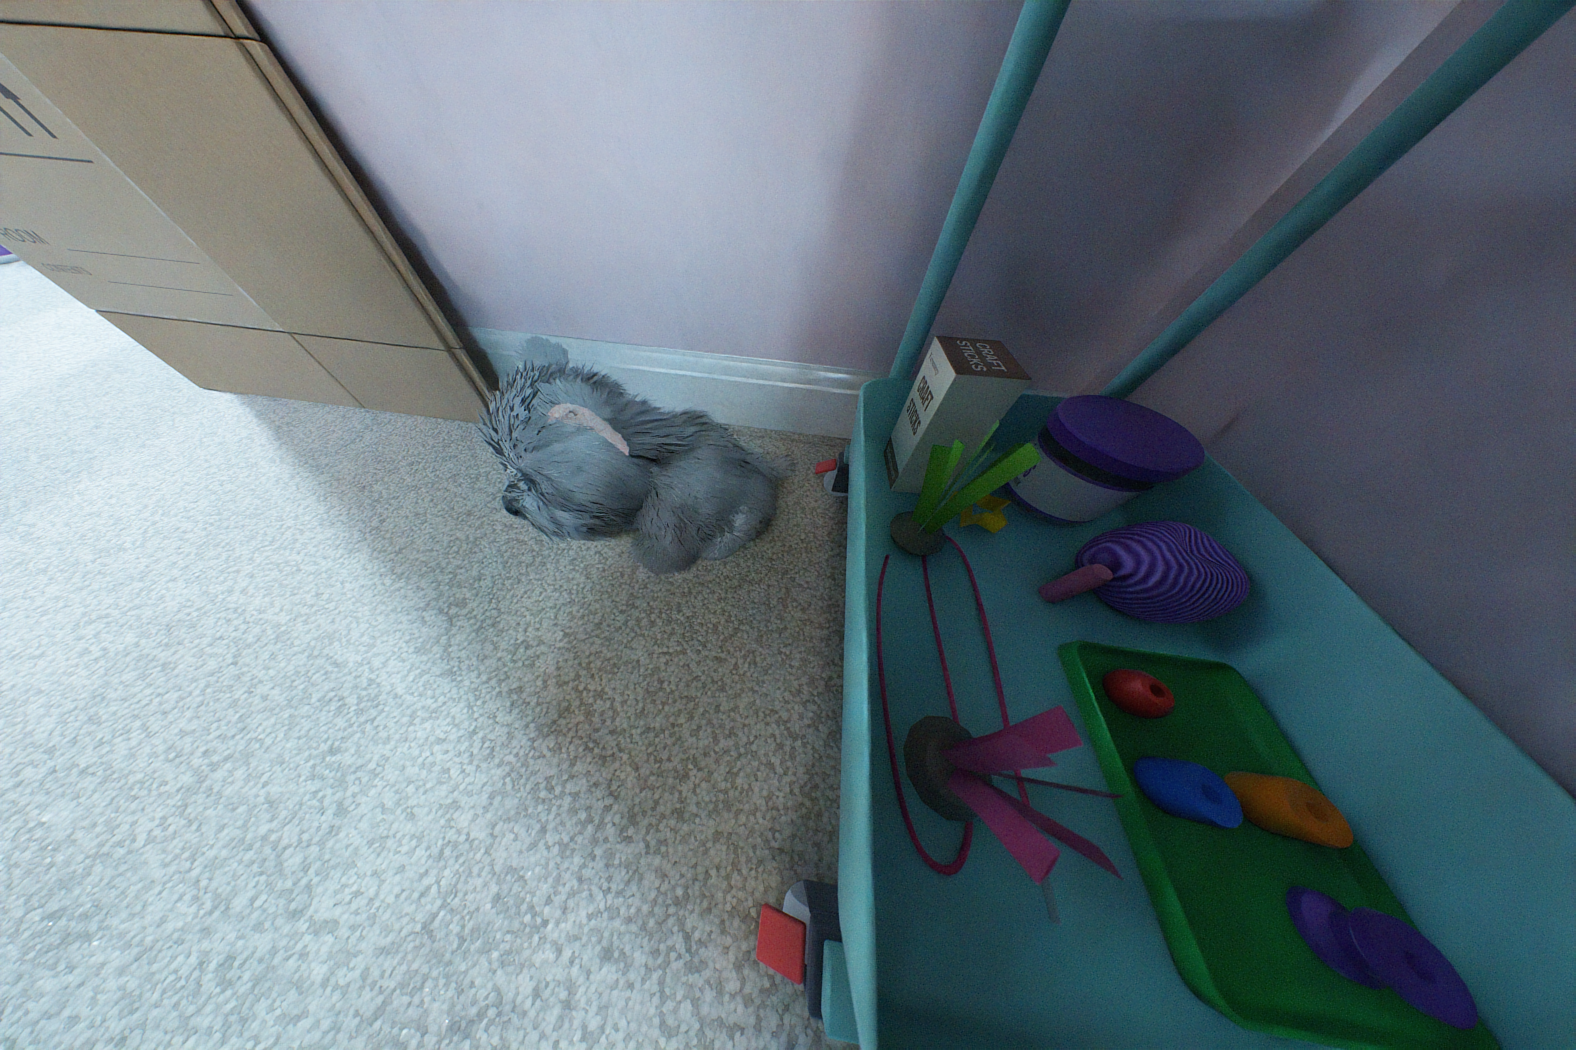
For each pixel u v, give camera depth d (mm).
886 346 415
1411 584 181
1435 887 136
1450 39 195
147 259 389
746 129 276
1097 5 210
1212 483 232
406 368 456
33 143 317
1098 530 276
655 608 341
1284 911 139
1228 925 136
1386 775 150
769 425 540
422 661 299
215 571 345
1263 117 236
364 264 360
